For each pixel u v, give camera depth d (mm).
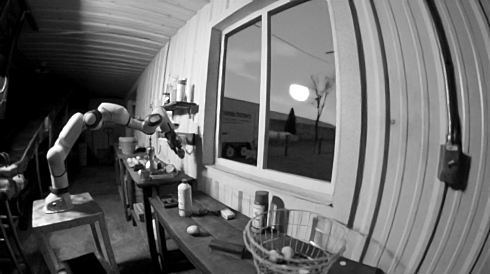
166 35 1888
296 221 725
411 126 404
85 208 813
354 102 532
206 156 1288
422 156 373
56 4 766
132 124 1078
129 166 1547
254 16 1007
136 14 1354
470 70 217
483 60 166
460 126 270
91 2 950
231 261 545
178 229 727
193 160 1426
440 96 317
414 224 371
